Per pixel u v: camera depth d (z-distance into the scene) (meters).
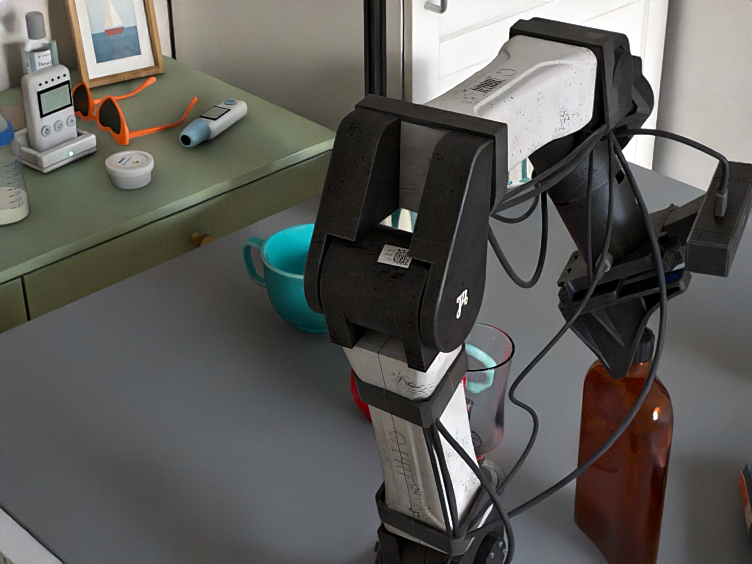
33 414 1.391
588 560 1.204
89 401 1.409
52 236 1.758
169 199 1.840
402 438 0.910
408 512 0.970
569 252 1.654
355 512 1.260
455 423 0.928
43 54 2.075
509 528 0.926
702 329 1.510
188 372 1.451
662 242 1.050
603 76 0.966
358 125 0.830
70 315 1.547
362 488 1.289
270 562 1.206
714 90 2.330
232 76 2.255
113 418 1.384
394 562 1.022
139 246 1.824
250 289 1.590
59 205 1.828
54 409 1.398
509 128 0.880
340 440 1.351
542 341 1.493
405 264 0.816
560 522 1.246
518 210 1.744
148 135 2.008
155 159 1.941
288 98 2.167
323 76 2.084
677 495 1.276
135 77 2.175
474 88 0.887
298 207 1.756
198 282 1.604
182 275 1.618
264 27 2.147
